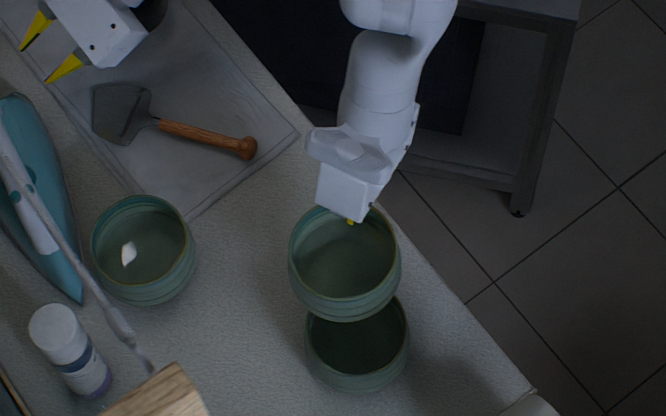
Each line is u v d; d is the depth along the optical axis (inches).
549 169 99.41
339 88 92.18
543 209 97.95
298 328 58.00
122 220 59.69
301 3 95.20
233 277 59.20
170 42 64.82
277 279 59.08
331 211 49.63
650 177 98.77
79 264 28.90
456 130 93.56
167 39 64.90
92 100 63.51
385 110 46.17
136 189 61.25
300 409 56.36
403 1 42.29
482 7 73.08
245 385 56.94
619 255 96.06
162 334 58.13
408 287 58.66
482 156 93.55
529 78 96.24
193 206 60.75
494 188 94.21
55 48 64.94
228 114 62.87
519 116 94.87
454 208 98.28
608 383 91.80
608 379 91.93
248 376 57.11
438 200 98.63
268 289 58.88
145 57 64.49
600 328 93.63
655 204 97.76
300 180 61.23
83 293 58.85
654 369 92.10
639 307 94.21
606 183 98.70
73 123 63.04
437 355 57.19
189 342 57.91
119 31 55.99
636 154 99.68
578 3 72.38
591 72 103.03
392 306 56.82
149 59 64.42
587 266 95.78
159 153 62.08
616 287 94.96
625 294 94.70
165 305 58.73
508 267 96.00
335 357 56.81
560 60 76.08
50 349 50.14
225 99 63.25
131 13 57.73
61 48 64.93
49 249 56.98
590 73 102.99
